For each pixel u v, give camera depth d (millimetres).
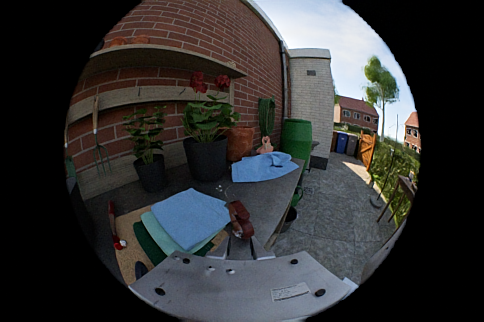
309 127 1300
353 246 410
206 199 274
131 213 162
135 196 232
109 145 230
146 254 80
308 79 1955
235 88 811
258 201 284
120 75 186
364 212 742
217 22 449
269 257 68
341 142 3304
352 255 318
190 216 190
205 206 238
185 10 218
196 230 158
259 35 904
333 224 830
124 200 195
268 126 1334
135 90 253
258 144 1290
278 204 268
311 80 1920
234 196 306
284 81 1640
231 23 544
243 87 887
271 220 218
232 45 653
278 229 703
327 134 2043
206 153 339
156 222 154
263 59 1074
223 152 384
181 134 545
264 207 261
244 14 593
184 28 314
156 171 277
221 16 437
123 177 265
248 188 344
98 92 114
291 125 1359
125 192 230
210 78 605
